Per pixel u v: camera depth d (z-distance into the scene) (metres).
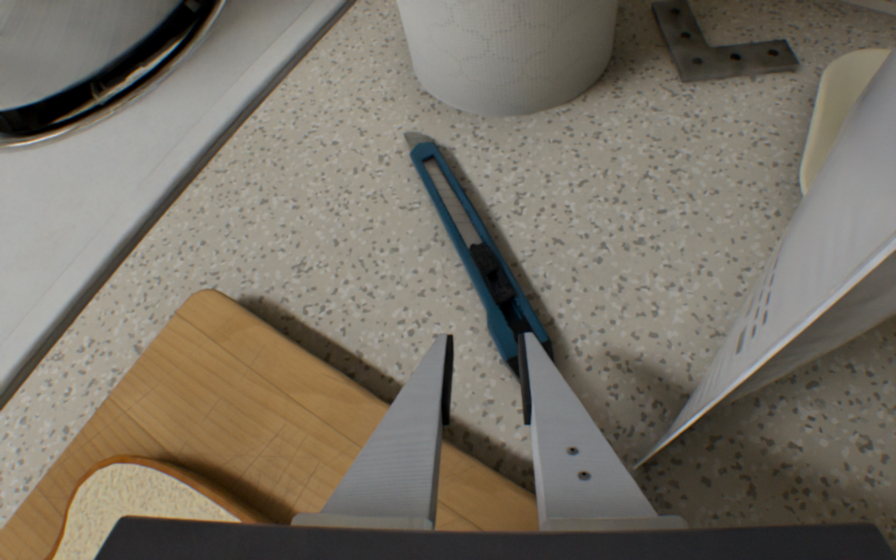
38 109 0.339
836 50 0.265
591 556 0.082
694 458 0.186
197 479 0.177
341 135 0.284
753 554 0.080
